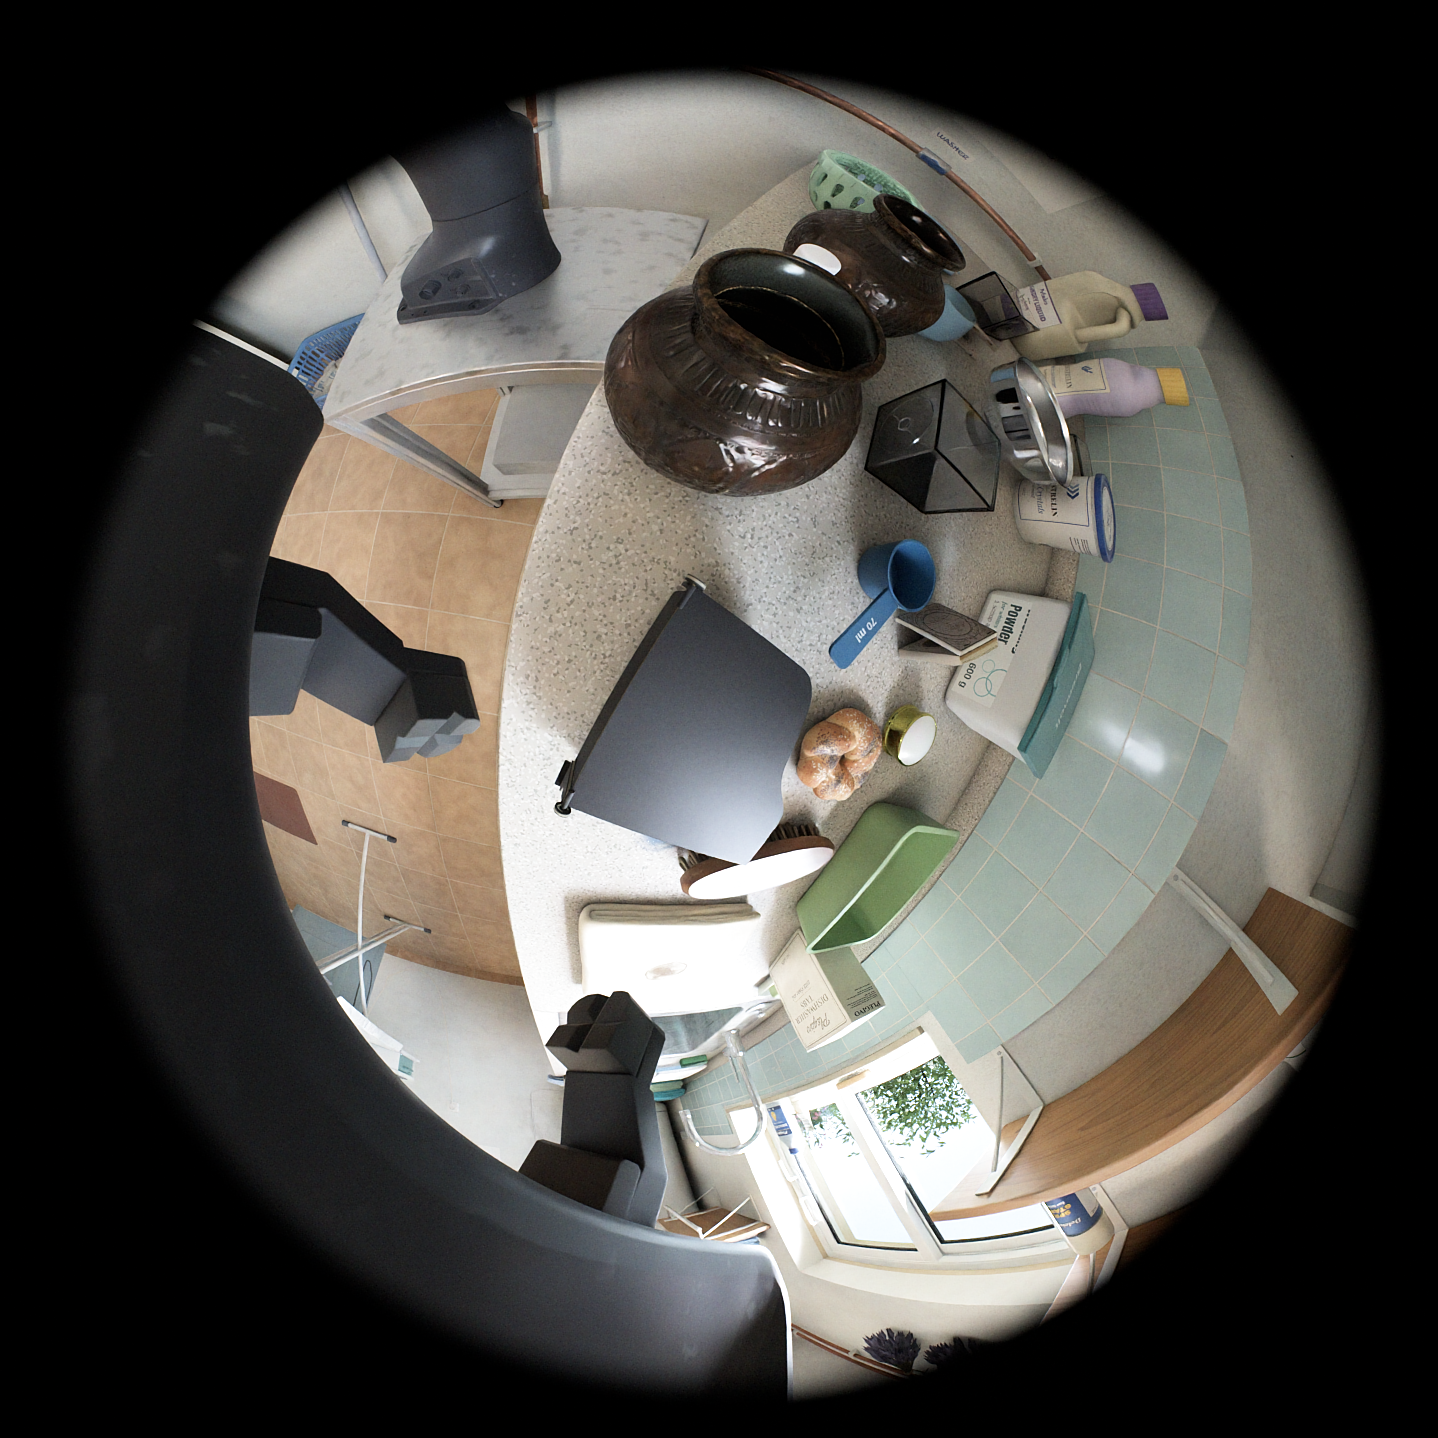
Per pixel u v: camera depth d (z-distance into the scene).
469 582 0.784
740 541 0.193
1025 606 0.224
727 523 0.186
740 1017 0.611
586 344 0.156
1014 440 0.127
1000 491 0.218
